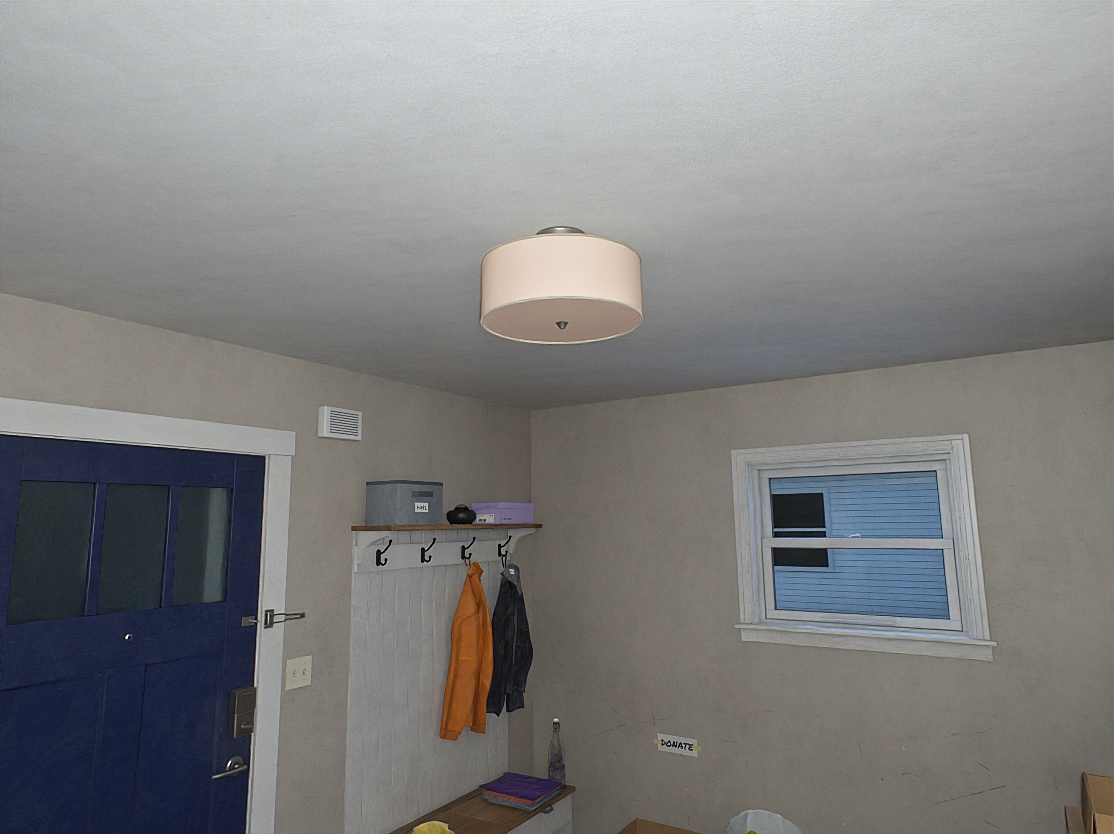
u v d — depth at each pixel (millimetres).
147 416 2366
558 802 3467
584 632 3917
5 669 2005
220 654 2532
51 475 2138
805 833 3199
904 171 1430
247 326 2442
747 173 1424
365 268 1911
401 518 3003
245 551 2637
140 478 2349
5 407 2041
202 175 1405
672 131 1268
